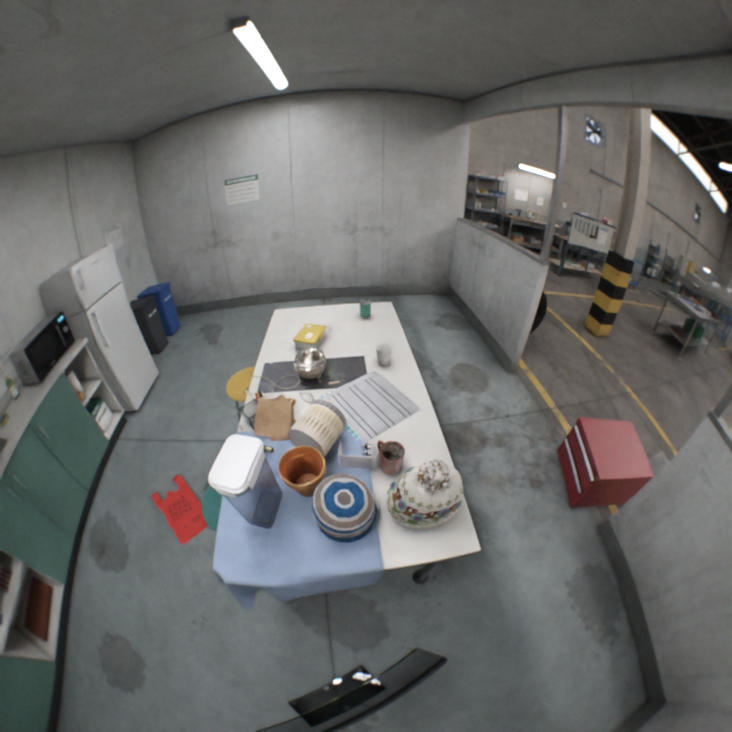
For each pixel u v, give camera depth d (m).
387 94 2.114
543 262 1.813
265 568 0.646
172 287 3.221
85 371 1.530
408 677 0.525
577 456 1.502
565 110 1.029
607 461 1.279
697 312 2.406
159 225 2.646
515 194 5.959
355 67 1.443
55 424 1.014
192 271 3.151
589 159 5.030
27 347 0.813
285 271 3.396
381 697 0.450
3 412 0.694
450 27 0.676
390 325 1.672
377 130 2.412
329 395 1.207
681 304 2.645
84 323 1.384
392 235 3.271
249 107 1.995
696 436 0.651
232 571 0.622
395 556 0.698
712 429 0.554
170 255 2.939
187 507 1.425
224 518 0.755
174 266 3.046
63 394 1.128
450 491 0.685
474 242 2.864
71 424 1.181
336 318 1.737
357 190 2.868
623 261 2.413
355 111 2.235
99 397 1.640
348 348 1.485
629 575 0.860
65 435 1.100
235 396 1.605
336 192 2.855
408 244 3.366
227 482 0.574
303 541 0.726
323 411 0.941
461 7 0.446
